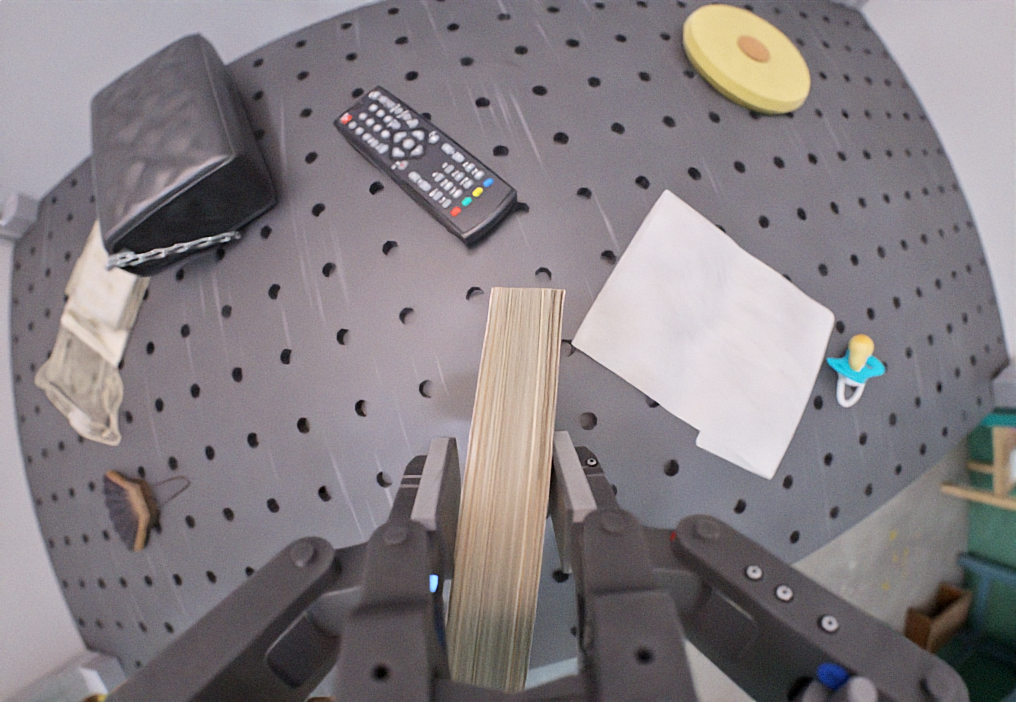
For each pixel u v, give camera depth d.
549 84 0.262
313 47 0.264
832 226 0.258
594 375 0.248
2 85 0.119
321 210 0.264
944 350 0.254
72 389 0.244
